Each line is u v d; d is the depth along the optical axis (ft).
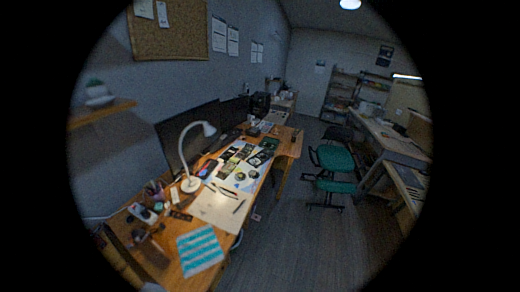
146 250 1.144
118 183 1.942
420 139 3.811
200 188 2.479
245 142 4.055
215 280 2.560
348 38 9.357
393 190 4.728
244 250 3.412
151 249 1.166
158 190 1.964
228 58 3.983
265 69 7.483
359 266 2.835
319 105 13.549
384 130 4.811
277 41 8.121
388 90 9.778
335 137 4.832
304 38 10.941
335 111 13.095
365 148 7.772
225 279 2.735
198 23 2.482
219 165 3.088
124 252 1.543
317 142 9.202
